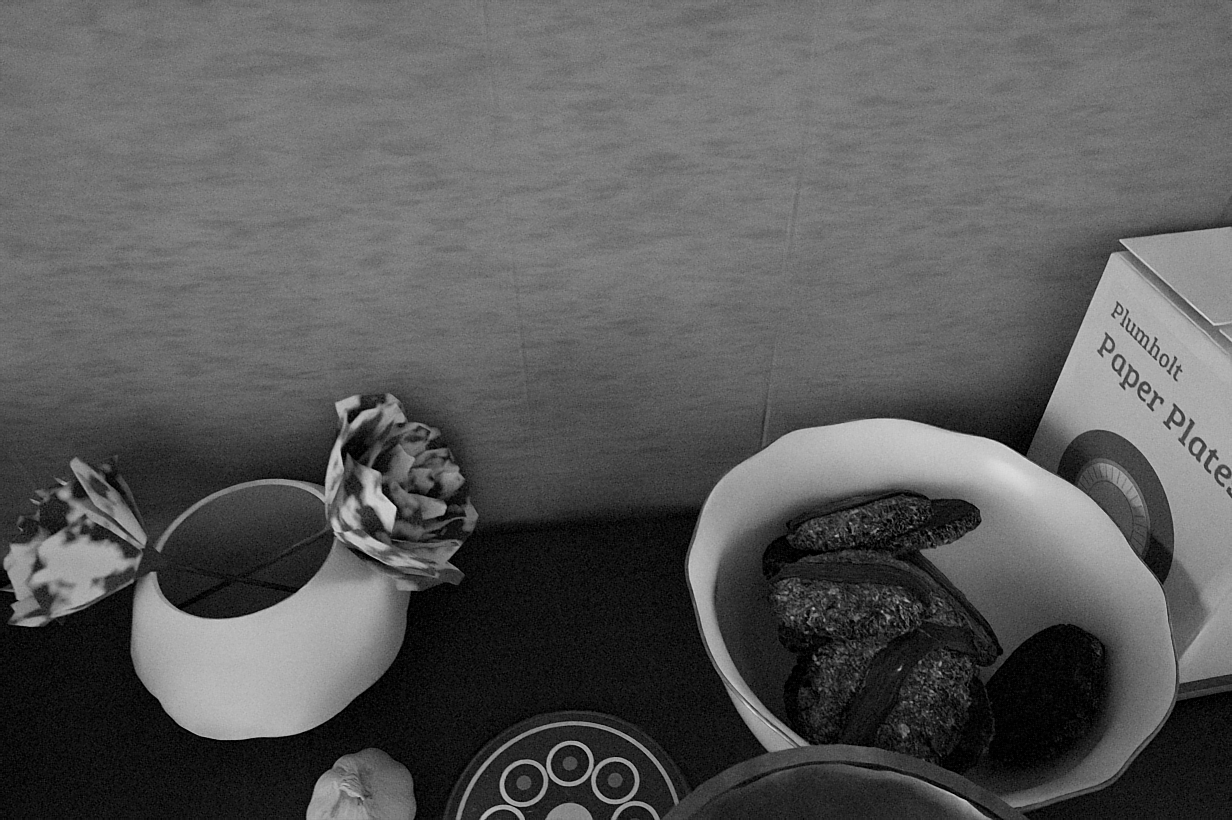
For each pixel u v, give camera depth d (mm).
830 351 543
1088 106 452
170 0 370
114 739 484
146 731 487
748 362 542
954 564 528
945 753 392
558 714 480
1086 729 428
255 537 533
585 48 403
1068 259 516
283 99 403
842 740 400
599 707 496
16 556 399
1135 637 420
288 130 413
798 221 478
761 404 567
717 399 560
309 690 432
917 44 419
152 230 439
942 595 469
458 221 455
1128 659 417
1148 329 448
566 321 505
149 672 439
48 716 494
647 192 456
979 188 477
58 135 402
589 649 523
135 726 489
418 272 472
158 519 575
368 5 380
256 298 472
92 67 384
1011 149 463
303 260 460
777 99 430
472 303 490
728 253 487
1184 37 432
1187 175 487
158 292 463
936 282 517
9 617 543
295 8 378
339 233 452
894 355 552
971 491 509
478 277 479
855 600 418
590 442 573
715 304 509
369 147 423
